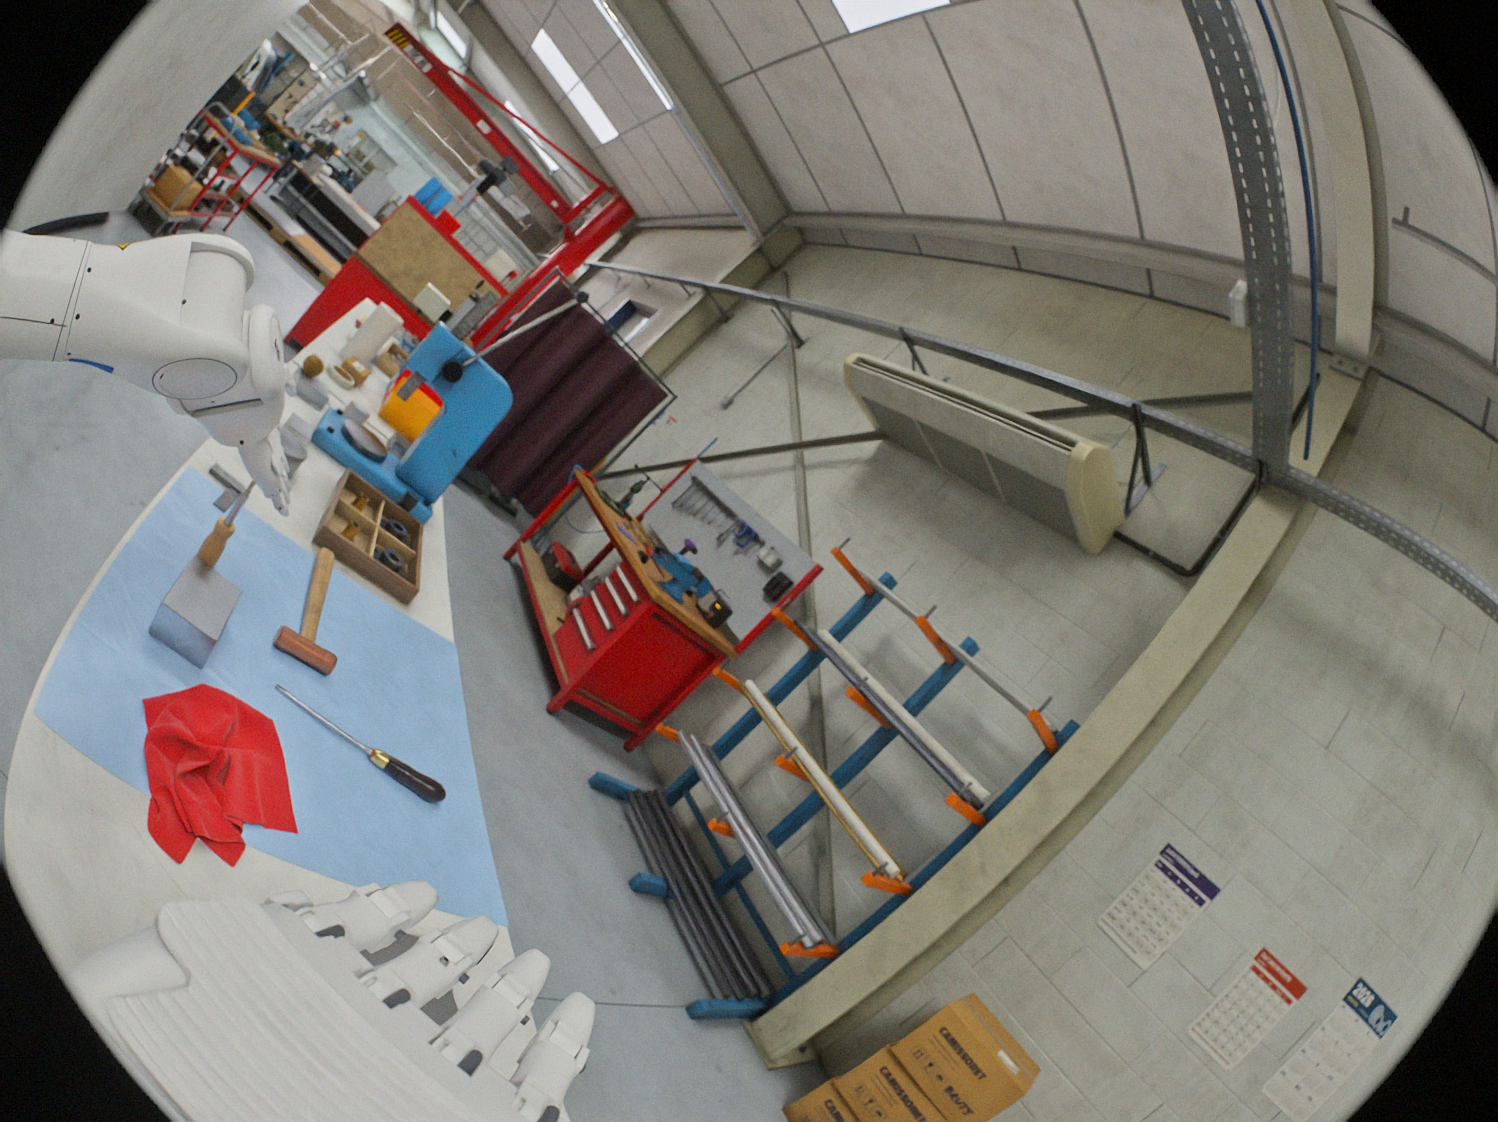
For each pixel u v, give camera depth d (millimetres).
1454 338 1543
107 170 1464
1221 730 2027
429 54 5996
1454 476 1688
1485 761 1089
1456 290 1365
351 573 968
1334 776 1626
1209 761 1994
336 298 3807
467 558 3883
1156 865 1903
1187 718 2141
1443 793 1219
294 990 63
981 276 4574
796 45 4136
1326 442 1937
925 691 2656
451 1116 62
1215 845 1807
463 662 2798
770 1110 1655
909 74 3575
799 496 4228
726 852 3031
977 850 2012
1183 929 1700
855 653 3312
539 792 2442
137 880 276
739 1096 1637
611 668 3244
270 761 523
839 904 2548
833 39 3783
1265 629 2105
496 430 4733
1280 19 1276
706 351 6560
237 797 438
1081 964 1851
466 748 872
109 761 325
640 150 8405
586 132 9490
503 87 11335
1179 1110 1249
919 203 4715
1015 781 2201
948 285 4753
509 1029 119
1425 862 1139
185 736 404
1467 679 1332
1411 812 1305
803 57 4212
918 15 3041
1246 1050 1247
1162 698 1918
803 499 4187
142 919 253
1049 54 2607
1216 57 937
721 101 5602
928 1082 1508
